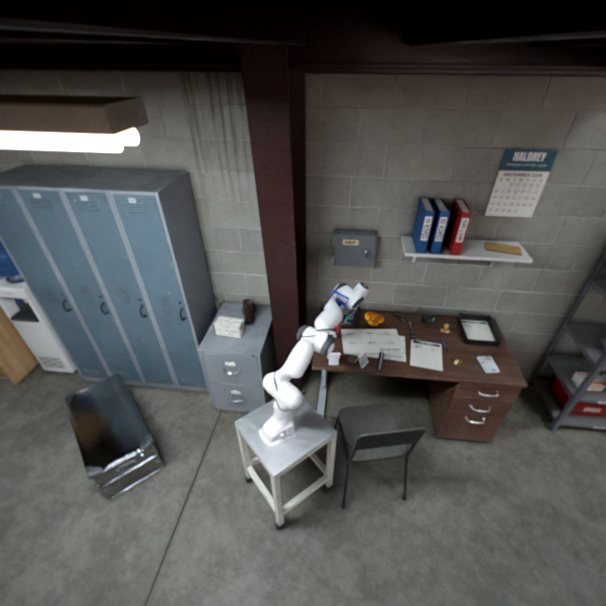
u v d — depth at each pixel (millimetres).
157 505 2370
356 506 2367
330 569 2078
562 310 2727
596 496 2419
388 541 2197
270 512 2335
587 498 2408
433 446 2726
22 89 2209
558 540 2201
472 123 2034
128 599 1963
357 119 2091
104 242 2286
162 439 2772
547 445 2733
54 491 2444
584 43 1375
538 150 2073
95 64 1999
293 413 1958
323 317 1872
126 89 2139
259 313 2939
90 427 2461
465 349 2547
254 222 2576
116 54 2021
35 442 2748
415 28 1797
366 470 2570
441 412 2696
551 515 2320
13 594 1980
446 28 1358
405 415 2958
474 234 2437
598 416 2809
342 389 3185
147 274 2404
